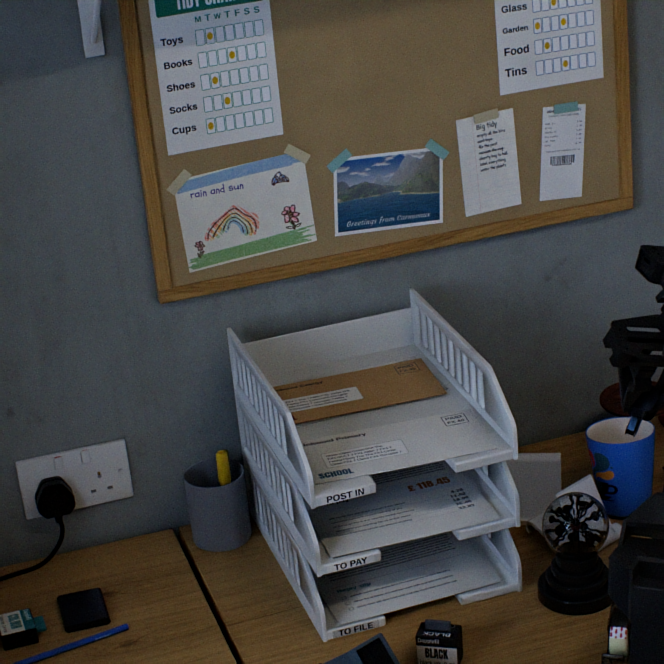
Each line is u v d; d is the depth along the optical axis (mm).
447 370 2235
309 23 2155
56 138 2123
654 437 2240
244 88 2160
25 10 2052
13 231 2150
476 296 2385
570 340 2458
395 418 2153
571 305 2437
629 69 2327
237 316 2287
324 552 2059
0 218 2139
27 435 2258
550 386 2476
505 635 2054
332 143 2224
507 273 2387
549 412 2492
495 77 2259
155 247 2197
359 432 2125
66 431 2273
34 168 2129
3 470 2266
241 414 2278
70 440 2280
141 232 2203
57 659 2085
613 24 2282
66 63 2092
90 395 2265
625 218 2412
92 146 2141
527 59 2263
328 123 2212
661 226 2434
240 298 2279
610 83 2313
